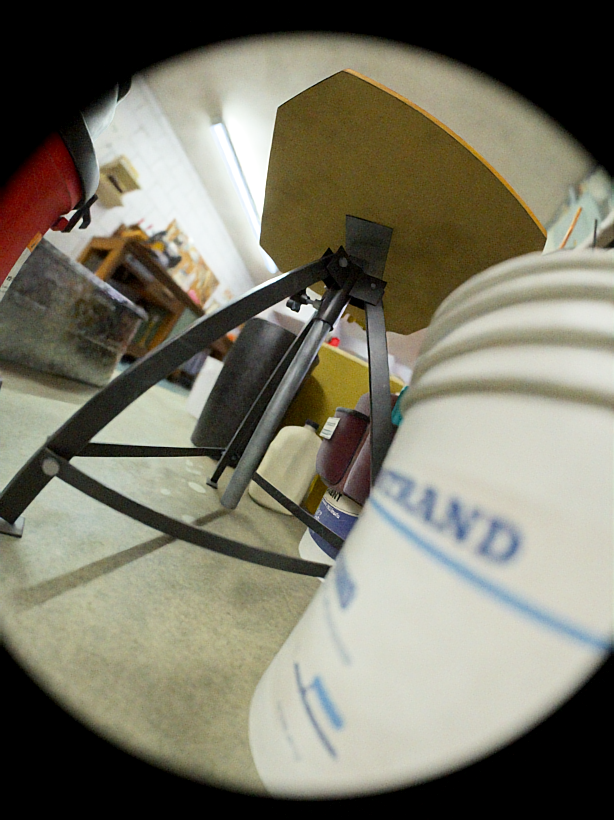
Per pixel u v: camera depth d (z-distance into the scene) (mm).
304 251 454
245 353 822
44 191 107
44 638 72
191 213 2287
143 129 1072
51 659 62
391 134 159
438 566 78
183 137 1400
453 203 210
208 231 2706
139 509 178
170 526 189
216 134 1294
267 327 817
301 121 176
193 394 1425
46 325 448
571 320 63
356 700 65
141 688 90
